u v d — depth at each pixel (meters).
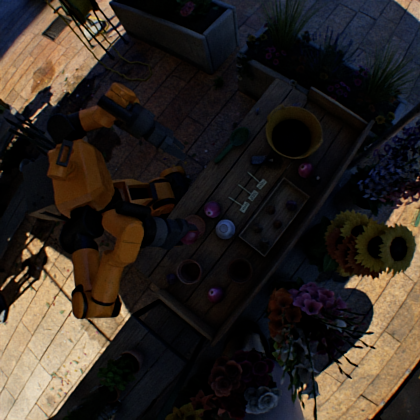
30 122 2.331
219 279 1.154
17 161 2.106
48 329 2.080
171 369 1.063
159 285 1.190
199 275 1.095
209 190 1.223
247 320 1.443
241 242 1.164
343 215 0.911
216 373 0.848
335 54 1.424
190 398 1.020
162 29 1.926
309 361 0.627
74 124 0.890
